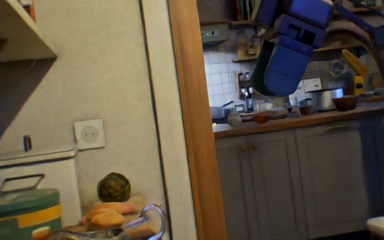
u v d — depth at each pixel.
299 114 5.432
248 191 4.732
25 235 1.450
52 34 2.168
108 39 2.200
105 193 1.978
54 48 2.006
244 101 7.371
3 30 1.291
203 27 6.793
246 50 7.225
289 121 4.768
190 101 2.540
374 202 4.909
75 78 2.181
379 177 4.909
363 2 7.382
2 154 1.871
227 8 7.345
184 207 2.222
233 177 4.721
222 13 7.335
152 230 1.494
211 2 7.313
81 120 2.184
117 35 2.205
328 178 4.846
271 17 0.811
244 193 4.727
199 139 2.546
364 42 1.101
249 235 4.741
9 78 2.085
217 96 7.314
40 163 1.750
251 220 4.736
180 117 2.241
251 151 4.736
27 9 1.668
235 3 7.166
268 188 4.766
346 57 7.213
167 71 2.214
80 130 2.175
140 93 2.218
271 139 4.763
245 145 4.729
